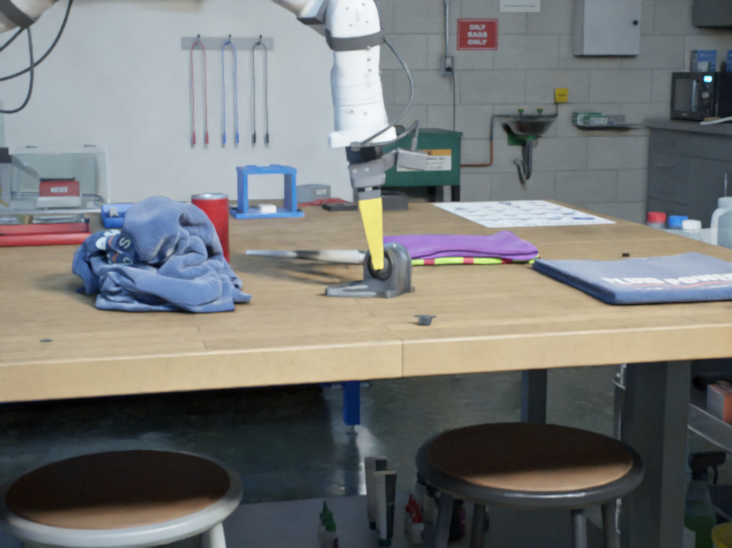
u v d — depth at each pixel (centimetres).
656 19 705.6
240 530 258.0
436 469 176.9
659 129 704.1
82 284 174.5
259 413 418.8
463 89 686.2
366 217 160.4
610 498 169.4
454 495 172.3
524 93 695.0
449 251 189.7
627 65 706.5
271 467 361.9
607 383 458.0
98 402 431.7
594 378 465.4
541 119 687.1
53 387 129.3
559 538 253.3
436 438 191.8
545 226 238.0
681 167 679.5
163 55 416.8
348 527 259.5
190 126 423.2
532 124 663.8
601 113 694.9
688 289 158.8
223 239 186.7
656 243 214.3
